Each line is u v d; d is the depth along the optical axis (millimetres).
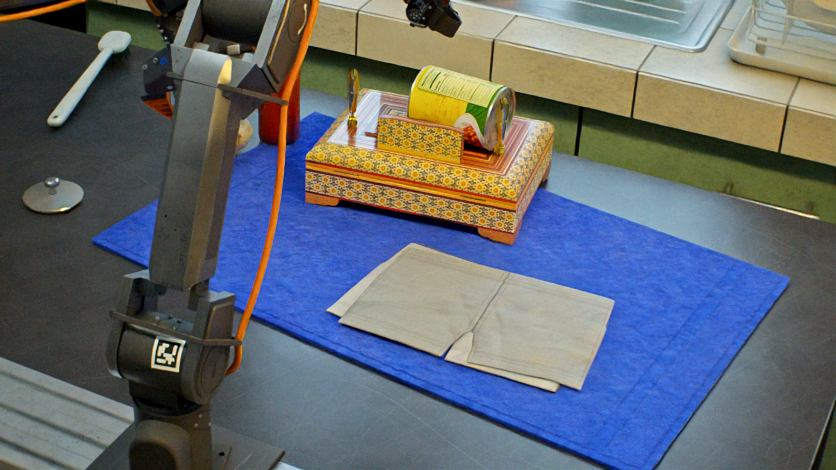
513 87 1962
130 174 1751
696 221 1722
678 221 1720
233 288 1546
